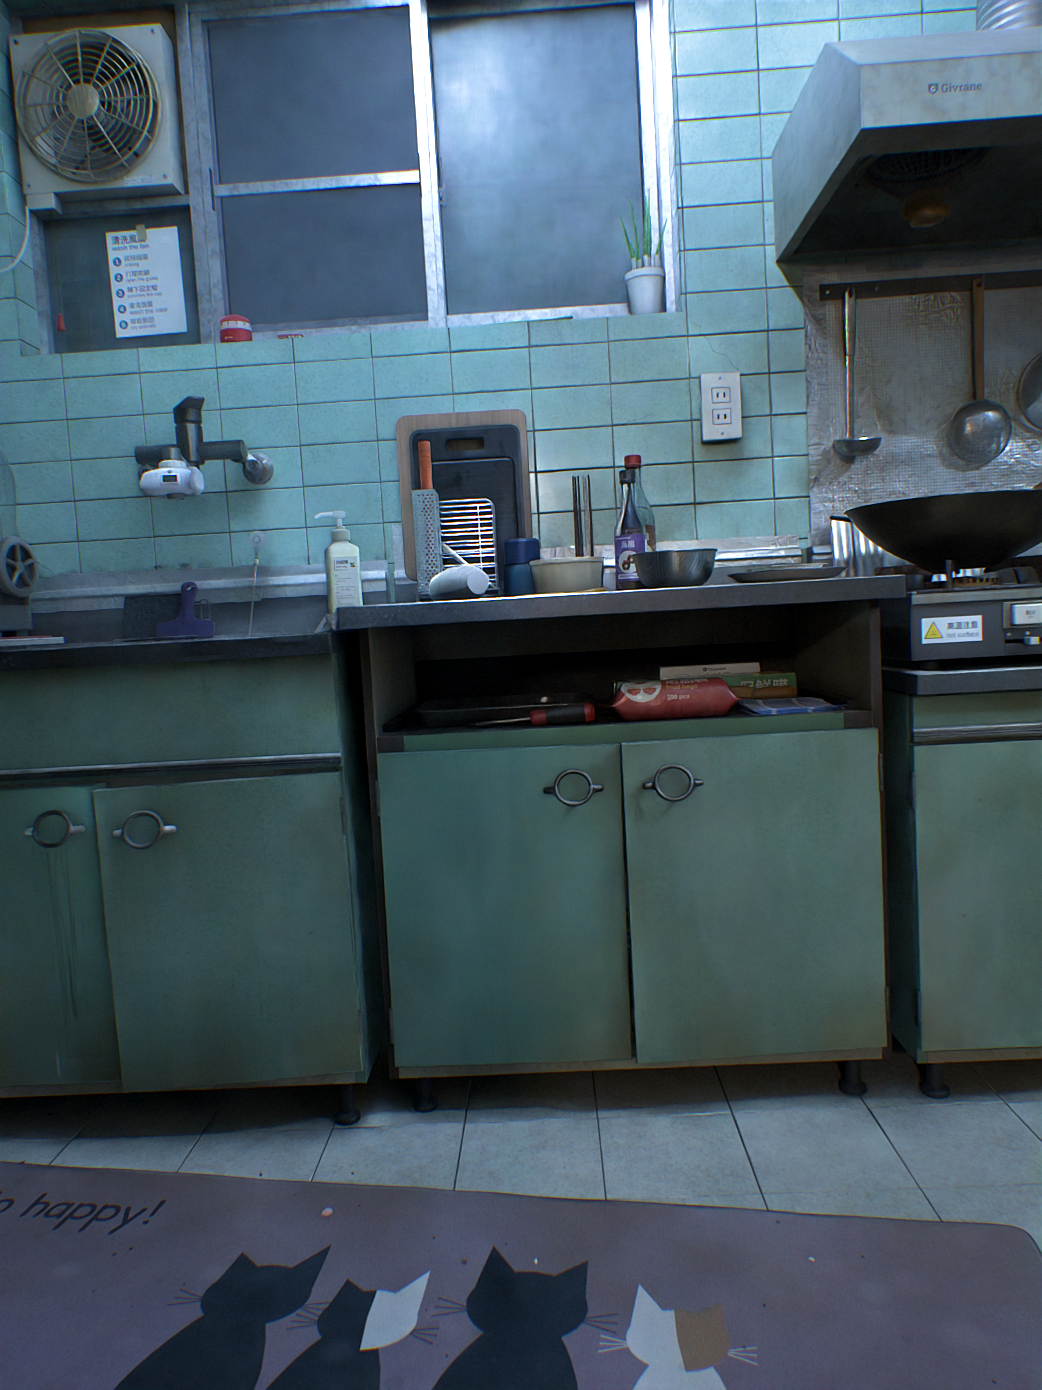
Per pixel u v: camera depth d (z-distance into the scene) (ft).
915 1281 3.512
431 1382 3.170
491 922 4.700
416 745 4.709
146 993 4.587
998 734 4.472
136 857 4.538
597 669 6.190
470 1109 4.963
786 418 6.067
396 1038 4.760
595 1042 4.731
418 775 4.653
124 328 6.459
